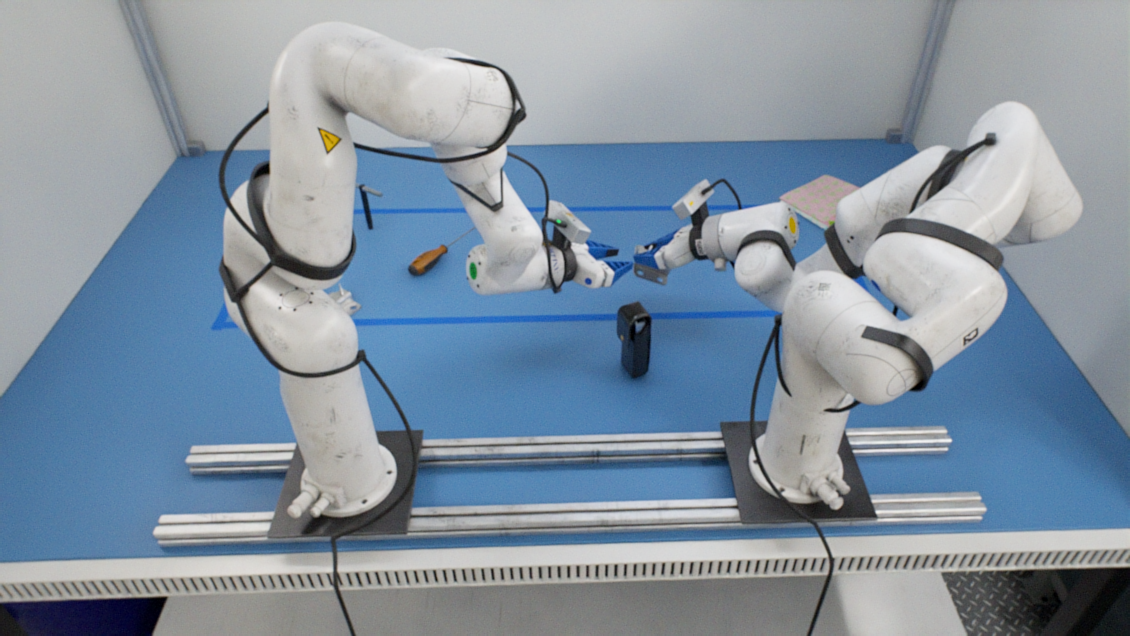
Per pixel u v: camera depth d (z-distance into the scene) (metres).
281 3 1.683
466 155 0.899
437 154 0.975
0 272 1.279
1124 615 1.673
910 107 1.853
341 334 0.896
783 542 1.066
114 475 1.152
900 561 1.066
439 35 1.737
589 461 1.161
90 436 1.210
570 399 1.266
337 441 0.984
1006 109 0.928
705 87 1.833
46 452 1.186
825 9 1.728
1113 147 1.222
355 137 1.884
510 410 1.248
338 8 1.693
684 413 1.242
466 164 0.970
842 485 1.049
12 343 1.302
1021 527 1.080
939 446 1.173
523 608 1.737
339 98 0.806
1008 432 1.210
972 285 0.832
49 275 1.399
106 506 1.111
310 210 0.814
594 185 1.768
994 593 2.020
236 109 1.830
